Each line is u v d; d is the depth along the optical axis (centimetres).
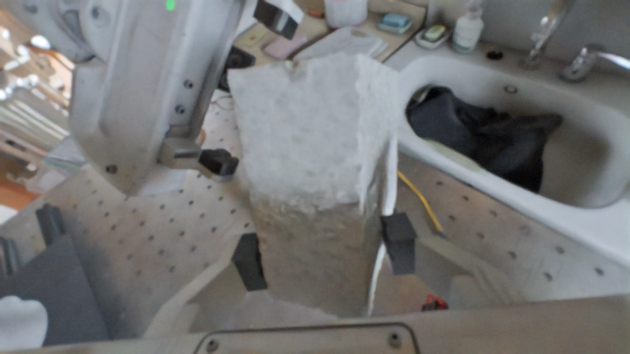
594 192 57.0
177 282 46.4
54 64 318.0
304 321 39.5
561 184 66.2
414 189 48.0
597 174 60.7
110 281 48.7
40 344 40.7
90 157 16.6
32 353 6.1
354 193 6.6
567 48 68.3
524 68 71.6
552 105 68.8
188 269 47.4
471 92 82.4
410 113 85.5
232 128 67.2
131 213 57.1
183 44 13.2
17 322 39.7
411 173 50.8
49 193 65.1
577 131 67.7
